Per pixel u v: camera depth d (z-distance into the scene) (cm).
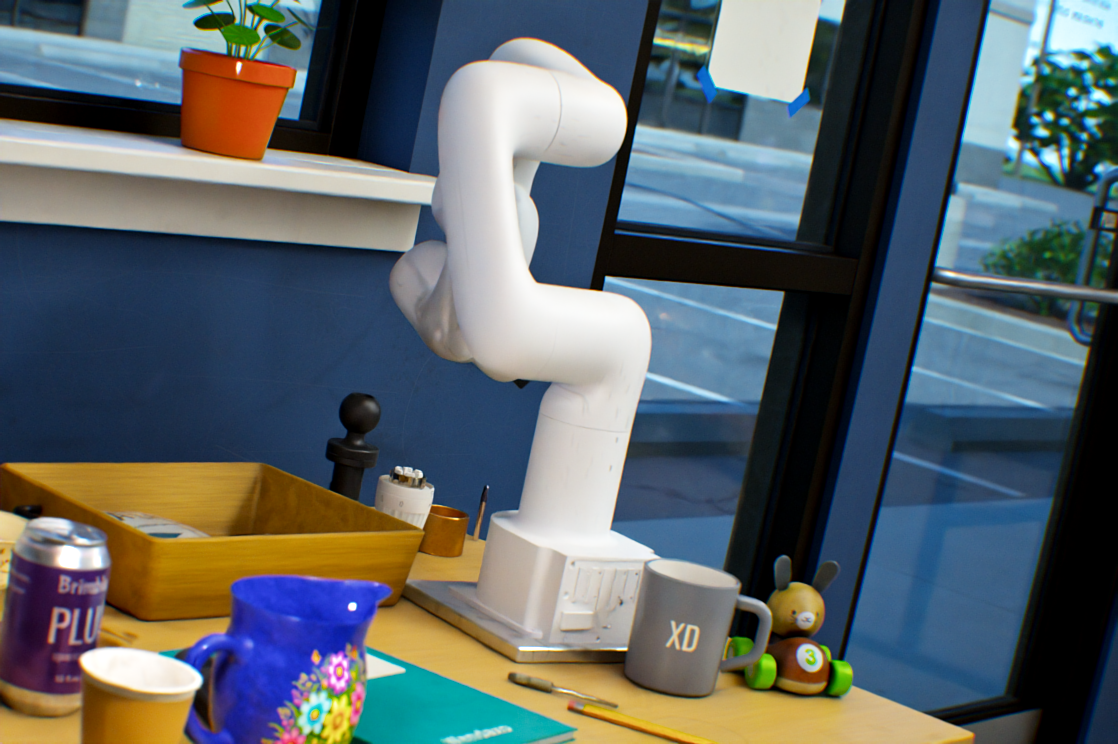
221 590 180.6
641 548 196.5
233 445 230.0
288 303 230.3
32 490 184.7
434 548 217.7
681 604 183.9
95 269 210.7
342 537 188.0
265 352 229.8
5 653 149.2
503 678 181.1
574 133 194.8
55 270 207.2
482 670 182.2
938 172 316.6
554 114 193.1
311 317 233.3
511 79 191.2
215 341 224.4
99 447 216.9
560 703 177.3
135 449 220.4
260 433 232.3
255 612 141.8
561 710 175.5
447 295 206.6
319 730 142.8
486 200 187.0
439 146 192.7
